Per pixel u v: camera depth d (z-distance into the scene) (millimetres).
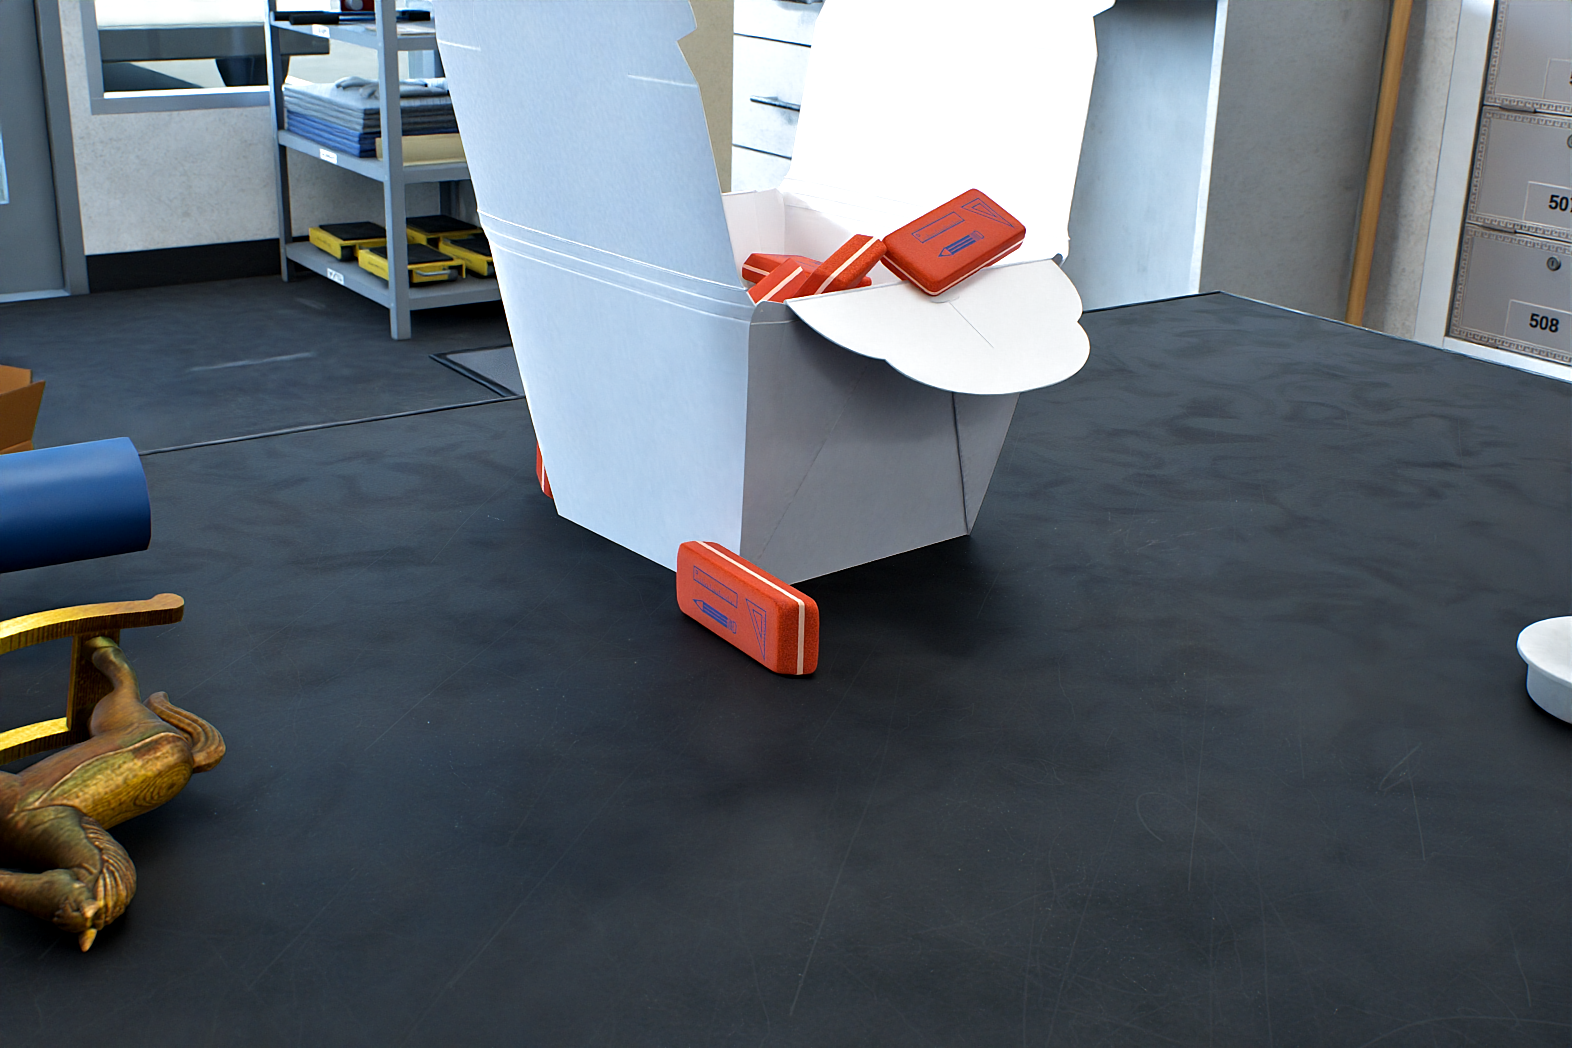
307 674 478
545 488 603
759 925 371
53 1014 338
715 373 498
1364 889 390
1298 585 555
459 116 551
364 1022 337
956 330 499
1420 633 522
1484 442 699
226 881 382
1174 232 3059
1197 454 676
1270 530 600
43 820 371
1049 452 674
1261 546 586
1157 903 383
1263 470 660
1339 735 459
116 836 398
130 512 509
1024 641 510
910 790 426
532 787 423
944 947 365
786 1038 336
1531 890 392
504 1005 343
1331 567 570
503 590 535
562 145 511
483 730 450
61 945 358
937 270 505
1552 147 2501
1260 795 428
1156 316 882
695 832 406
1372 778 438
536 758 437
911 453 550
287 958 356
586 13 474
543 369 570
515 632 507
